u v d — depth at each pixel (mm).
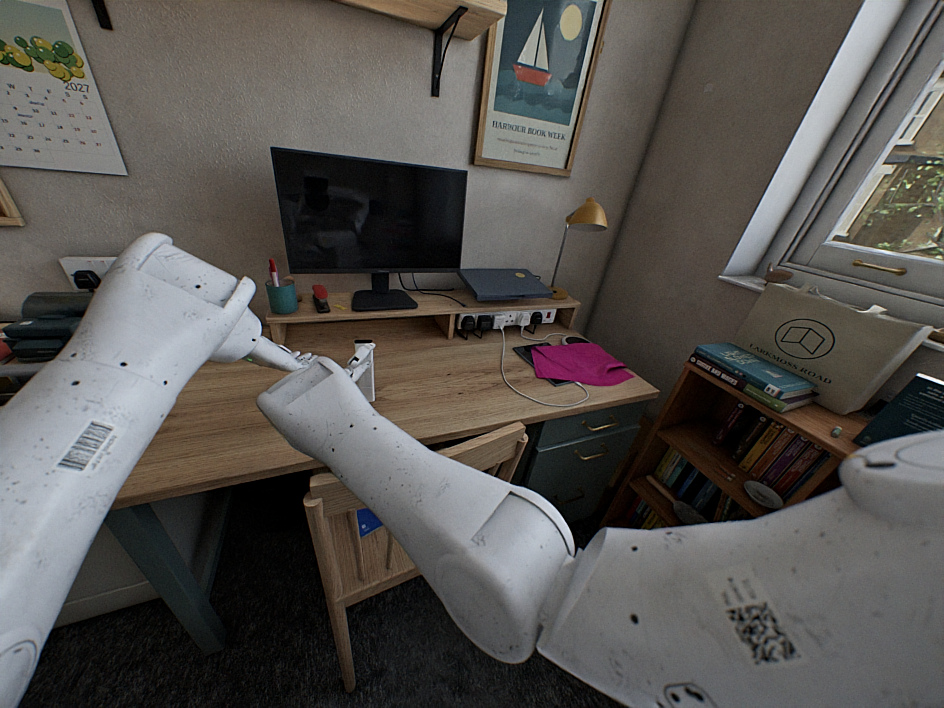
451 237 1059
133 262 270
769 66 944
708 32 1080
